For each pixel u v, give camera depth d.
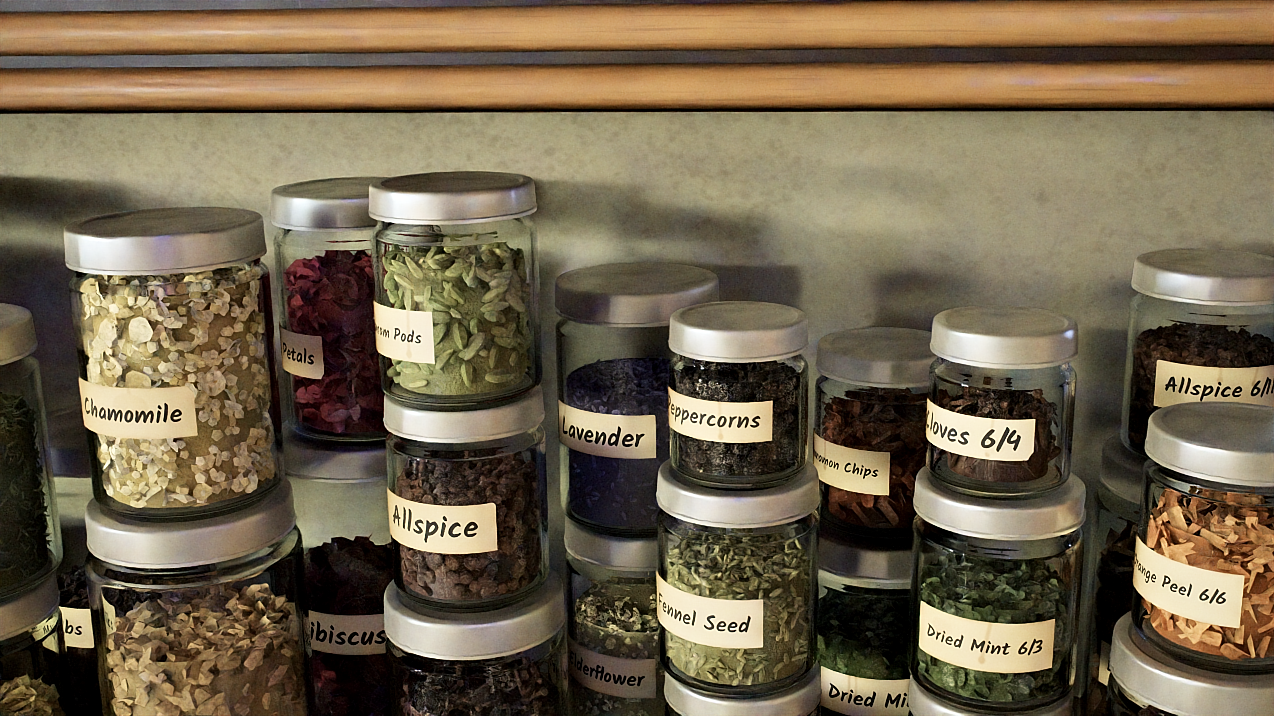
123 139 0.792
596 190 0.762
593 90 0.499
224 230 0.586
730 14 0.487
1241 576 0.540
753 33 0.487
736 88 0.492
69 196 0.805
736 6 0.489
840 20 0.482
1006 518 0.564
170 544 0.596
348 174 0.779
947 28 0.477
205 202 0.795
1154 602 0.566
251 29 0.511
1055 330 0.564
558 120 0.755
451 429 0.595
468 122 0.763
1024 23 0.474
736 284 0.764
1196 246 0.726
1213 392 0.632
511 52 0.512
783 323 0.582
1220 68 0.471
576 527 0.718
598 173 0.760
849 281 0.756
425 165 0.772
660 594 0.617
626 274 0.718
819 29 0.483
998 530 0.566
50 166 0.802
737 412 0.575
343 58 0.521
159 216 0.625
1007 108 0.493
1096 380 0.751
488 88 0.504
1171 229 0.726
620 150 0.755
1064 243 0.735
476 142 0.765
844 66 0.489
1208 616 0.549
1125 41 0.473
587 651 0.726
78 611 0.727
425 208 0.569
